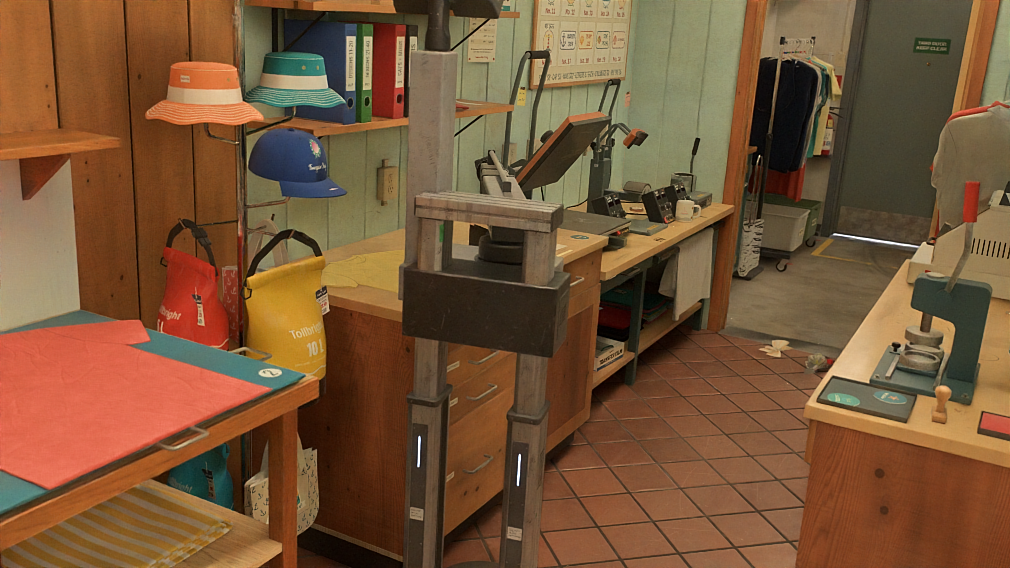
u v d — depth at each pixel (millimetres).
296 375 1994
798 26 7690
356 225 3353
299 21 2808
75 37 2270
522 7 4104
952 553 2078
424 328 2297
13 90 2160
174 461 1720
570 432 3706
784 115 6570
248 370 2006
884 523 2136
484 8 2232
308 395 2024
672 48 5169
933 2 7318
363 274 2954
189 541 2047
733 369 4814
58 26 2227
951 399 2227
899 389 2278
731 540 3239
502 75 4058
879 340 2633
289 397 1970
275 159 2259
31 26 2171
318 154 2297
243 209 2438
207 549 2079
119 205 2463
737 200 5200
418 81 2214
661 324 4911
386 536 2848
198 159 2666
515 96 3878
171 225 2624
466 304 2251
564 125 3739
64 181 2285
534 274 2190
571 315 3506
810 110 6480
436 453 2385
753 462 3817
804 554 2242
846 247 7601
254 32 2765
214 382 1924
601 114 3991
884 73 7583
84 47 2295
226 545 2098
